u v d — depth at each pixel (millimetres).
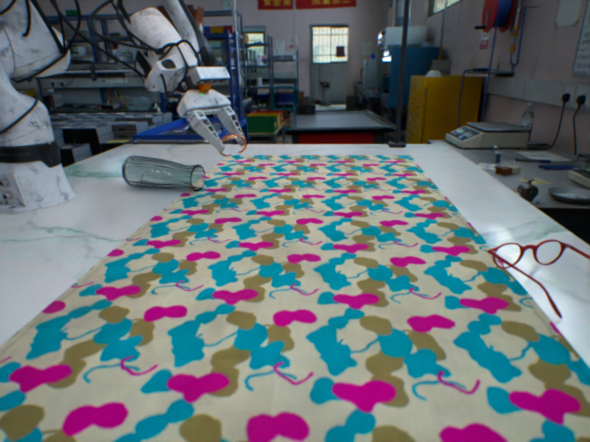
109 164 1322
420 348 440
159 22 836
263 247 693
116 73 5477
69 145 2265
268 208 882
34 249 704
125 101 5457
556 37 2195
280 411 362
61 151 2160
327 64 12961
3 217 860
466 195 946
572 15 2047
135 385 396
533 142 2222
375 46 9437
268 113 5586
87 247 708
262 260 646
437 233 736
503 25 2671
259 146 1572
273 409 364
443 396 376
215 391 387
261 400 374
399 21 5164
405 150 1450
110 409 369
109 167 1281
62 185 947
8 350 449
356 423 350
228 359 429
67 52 893
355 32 9367
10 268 637
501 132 2039
